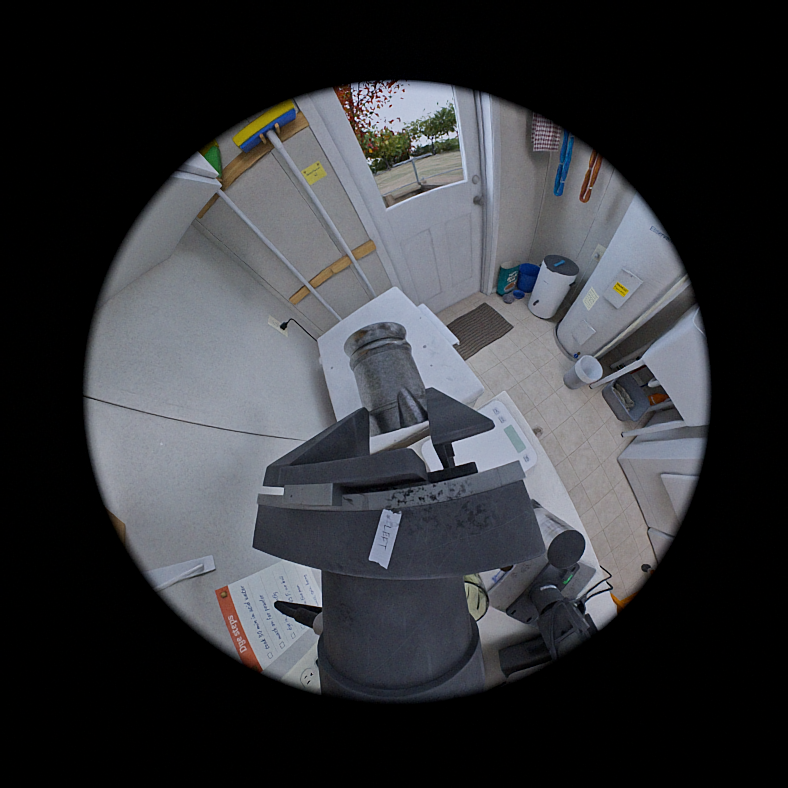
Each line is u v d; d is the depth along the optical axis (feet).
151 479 0.334
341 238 2.001
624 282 1.190
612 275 1.353
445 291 4.461
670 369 0.907
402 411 0.446
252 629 0.273
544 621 0.299
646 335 1.675
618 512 1.724
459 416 0.178
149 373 0.474
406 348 0.562
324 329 3.617
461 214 2.530
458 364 1.533
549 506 0.785
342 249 2.307
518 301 4.333
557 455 2.841
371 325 0.516
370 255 2.613
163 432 0.480
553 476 0.844
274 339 1.966
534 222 2.666
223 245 1.319
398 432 1.523
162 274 0.579
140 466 0.307
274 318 2.146
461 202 2.281
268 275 2.080
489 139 1.045
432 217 2.484
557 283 2.671
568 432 2.879
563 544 0.354
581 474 2.460
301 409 1.866
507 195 2.008
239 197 0.969
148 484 0.311
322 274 2.483
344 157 1.191
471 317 4.705
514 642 0.415
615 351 2.672
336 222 1.886
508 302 4.331
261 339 1.708
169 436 0.507
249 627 0.272
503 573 0.719
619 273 1.192
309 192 1.259
